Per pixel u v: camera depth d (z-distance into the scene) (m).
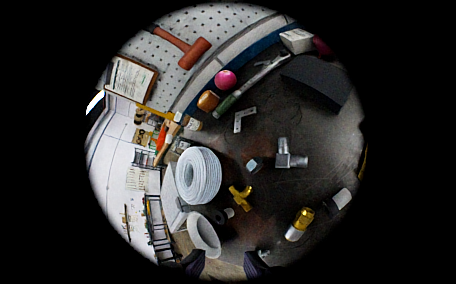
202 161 0.198
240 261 0.101
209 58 0.269
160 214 2.650
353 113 0.057
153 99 0.315
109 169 1.802
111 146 2.206
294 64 0.126
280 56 0.160
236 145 0.216
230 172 0.206
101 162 1.556
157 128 4.529
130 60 0.124
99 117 1.775
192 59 0.197
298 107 0.138
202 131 0.333
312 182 0.096
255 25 0.163
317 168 0.097
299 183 0.110
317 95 0.103
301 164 0.103
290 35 0.114
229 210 0.165
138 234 1.363
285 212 0.107
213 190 0.193
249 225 0.136
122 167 2.374
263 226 0.119
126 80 0.168
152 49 0.151
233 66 0.289
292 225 0.078
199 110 0.407
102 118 1.775
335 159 0.078
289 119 0.148
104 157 1.752
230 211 0.163
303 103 0.132
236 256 0.114
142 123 4.153
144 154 3.535
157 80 0.257
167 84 0.305
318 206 0.075
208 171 0.190
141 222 1.809
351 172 0.051
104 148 1.857
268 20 0.135
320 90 0.089
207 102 0.287
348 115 0.065
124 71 0.138
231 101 0.239
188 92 0.374
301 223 0.069
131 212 1.749
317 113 0.111
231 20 0.136
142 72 0.182
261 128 0.184
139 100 0.256
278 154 0.129
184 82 0.310
